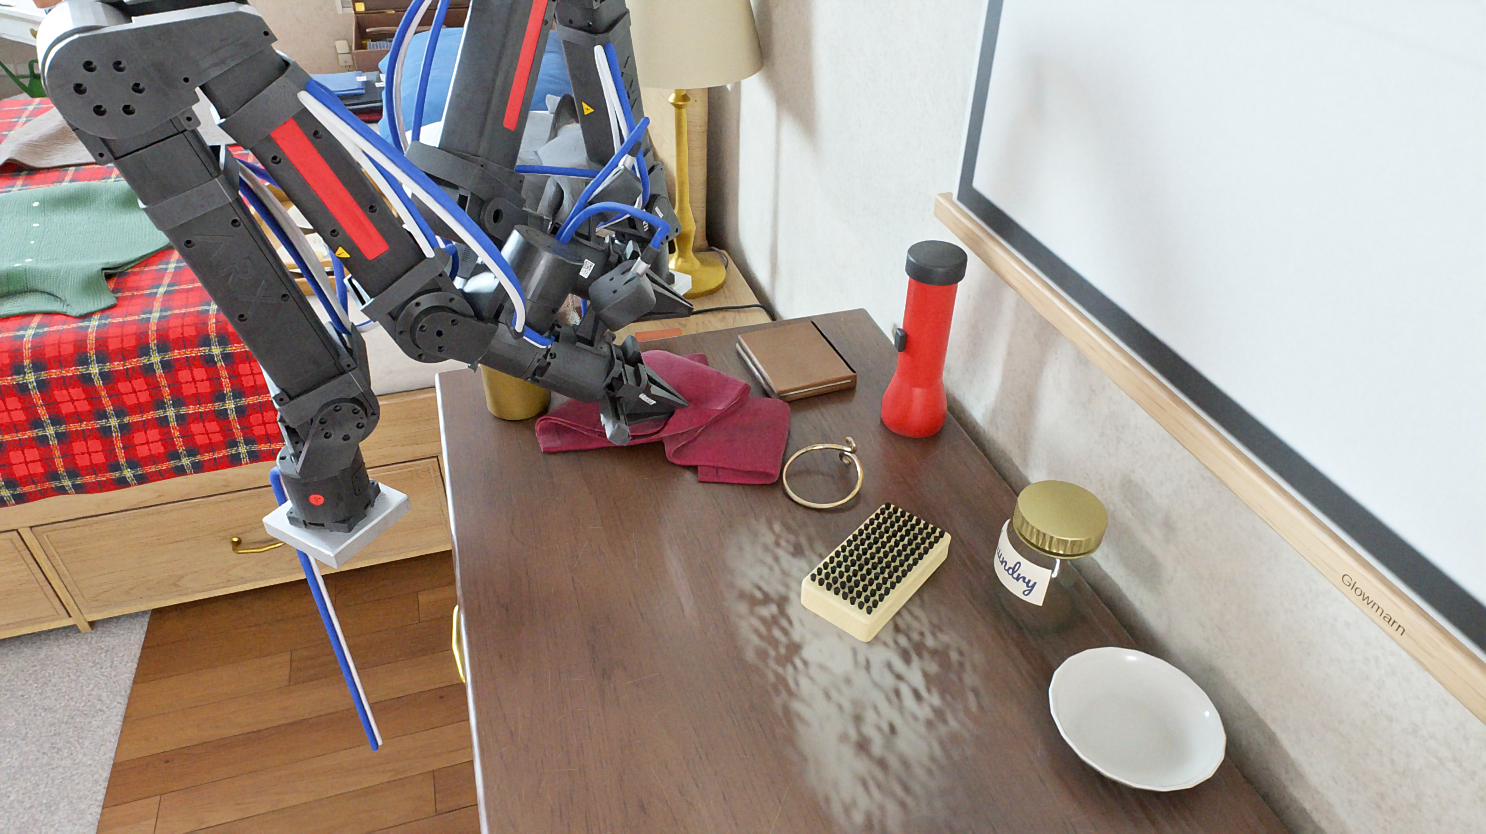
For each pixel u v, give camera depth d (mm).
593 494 827
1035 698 665
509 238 748
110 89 519
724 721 646
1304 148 506
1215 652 665
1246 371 572
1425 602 484
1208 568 657
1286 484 557
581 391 804
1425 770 520
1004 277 798
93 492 1583
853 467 862
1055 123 708
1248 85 534
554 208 1649
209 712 1650
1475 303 434
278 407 681
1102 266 685
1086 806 601
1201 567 663
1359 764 562
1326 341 514
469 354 733
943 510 818
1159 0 587
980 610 729
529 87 785
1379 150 466
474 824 1495
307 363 679
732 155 1586
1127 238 654
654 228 1003
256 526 1751
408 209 648
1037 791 608
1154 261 632
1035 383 825
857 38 1046
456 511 807
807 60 1197
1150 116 612
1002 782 613
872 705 658
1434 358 457
